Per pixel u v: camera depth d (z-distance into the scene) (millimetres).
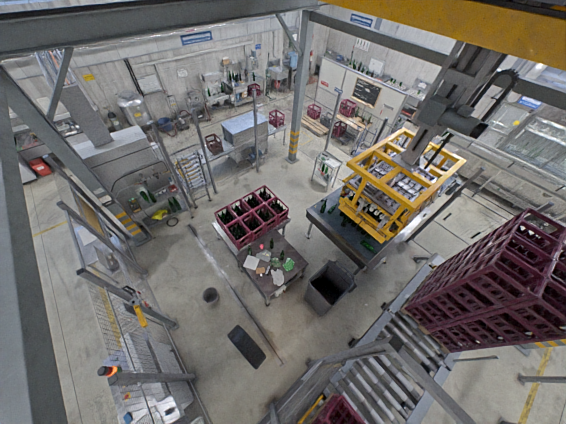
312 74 10361
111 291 2495
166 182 4541
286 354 3661
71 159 3029
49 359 828
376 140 4385
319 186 6033
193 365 3522
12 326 798
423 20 2000
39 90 5175
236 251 4062
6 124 1671
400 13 2103
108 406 3191
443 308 2910
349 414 2762
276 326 3908
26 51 2217
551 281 2086
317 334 3857
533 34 1577
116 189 4054
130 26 2624
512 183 5520
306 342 3777
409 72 7845
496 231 2903
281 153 6826
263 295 4014
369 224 3323
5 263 937
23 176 5485
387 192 2784
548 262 2251
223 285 4308
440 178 2927
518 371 3642
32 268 1027
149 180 4265
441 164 3414
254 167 6393
